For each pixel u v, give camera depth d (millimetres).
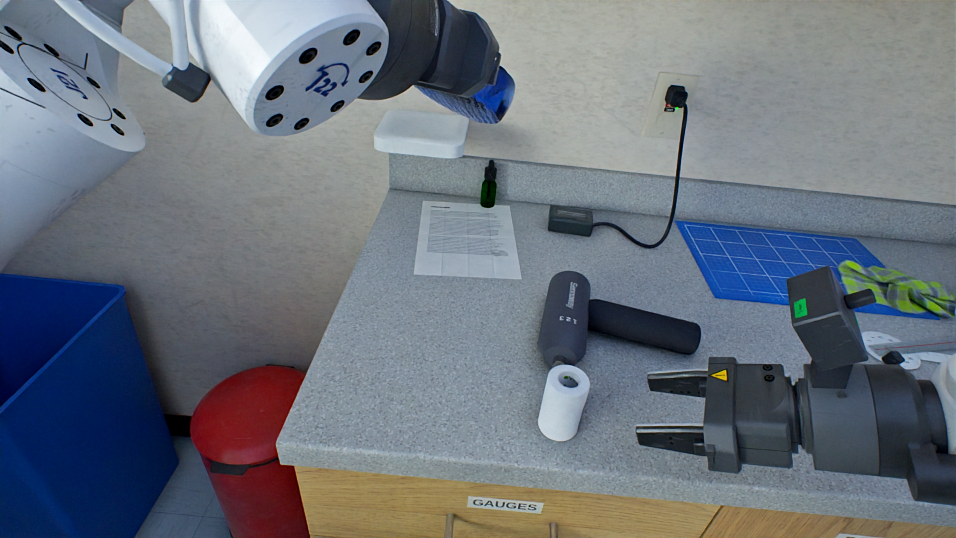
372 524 643
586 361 651
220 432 1048
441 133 791
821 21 805
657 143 932
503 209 964
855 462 388
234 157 988
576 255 855
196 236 1100
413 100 907
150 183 1029
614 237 915
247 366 1333
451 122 835
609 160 956
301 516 1209
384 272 768
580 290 681
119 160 201
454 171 964
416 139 758
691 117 902
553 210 916
